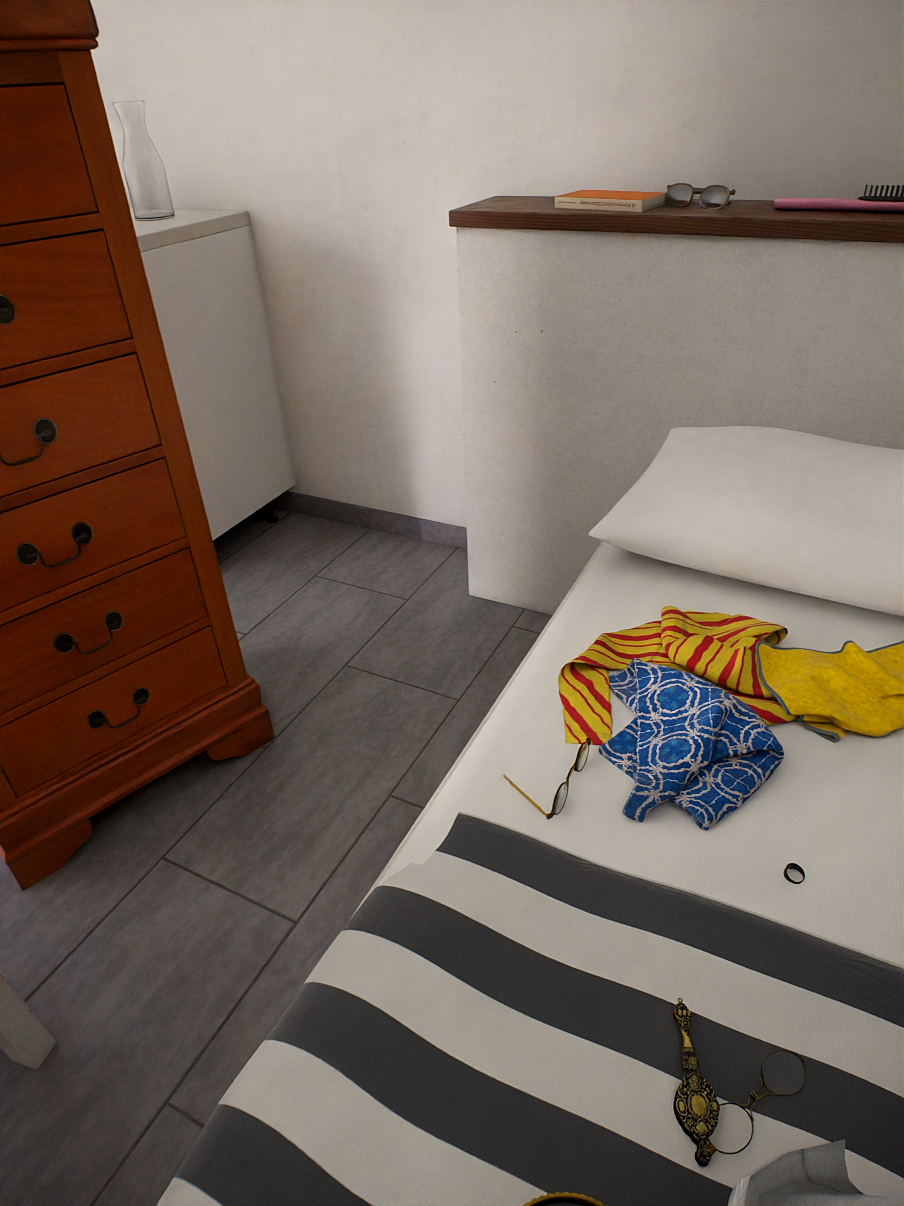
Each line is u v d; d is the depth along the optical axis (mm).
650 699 874
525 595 1928
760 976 627
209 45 1768
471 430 1744
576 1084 566
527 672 984
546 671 973
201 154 1931
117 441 1145
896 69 1250
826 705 852
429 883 716
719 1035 591
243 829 1407
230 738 1514
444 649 1828
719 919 671
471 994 626
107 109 1987
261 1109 559
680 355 1444
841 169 1354
